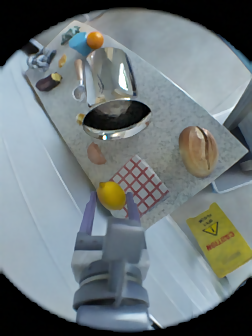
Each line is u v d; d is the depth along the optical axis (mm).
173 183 433
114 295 96
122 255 82
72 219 365
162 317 333
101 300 98
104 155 526
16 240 220
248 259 542
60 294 211
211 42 1226
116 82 339
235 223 1065
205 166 346
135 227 87
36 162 401
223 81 1176
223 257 642
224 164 388
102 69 352
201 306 528
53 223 310
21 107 531
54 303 190
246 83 1100
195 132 358
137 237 85
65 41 683
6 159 317
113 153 514
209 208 1108
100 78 347
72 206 400
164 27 1421
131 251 83
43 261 233
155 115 471
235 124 840
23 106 550
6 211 239
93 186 575
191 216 1192
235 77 1138
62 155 549
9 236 214
